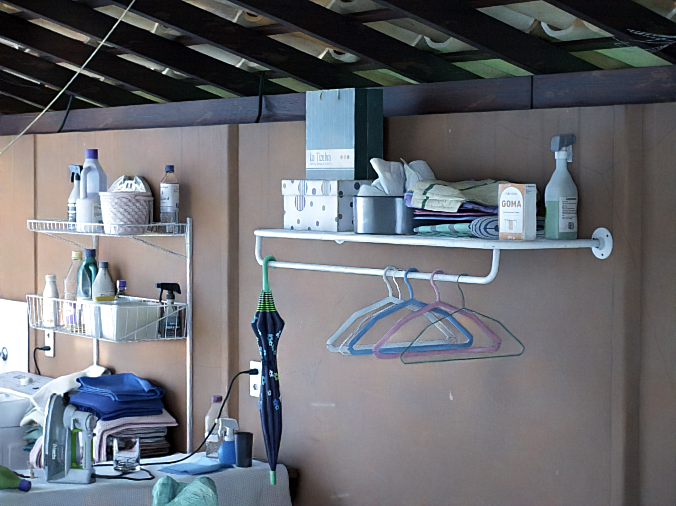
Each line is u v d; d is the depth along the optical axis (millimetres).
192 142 6169
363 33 4967
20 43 6064
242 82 5960
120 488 5236
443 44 5026
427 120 5004
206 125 6208
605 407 4402
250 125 5832
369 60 5016
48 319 6625
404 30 5113
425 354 4420
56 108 7280
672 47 4206
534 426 4635
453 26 4489
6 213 7575
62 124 7156
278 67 5428
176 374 6305
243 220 5884
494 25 4565
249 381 5873
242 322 5904
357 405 5334
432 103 5085
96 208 6347
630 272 4288
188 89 6437
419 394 5065
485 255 4794
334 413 5442
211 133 6054
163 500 4517
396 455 5168
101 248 6799
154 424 6191
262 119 5886
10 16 6033
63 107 7297
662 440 4234
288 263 5028
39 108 7811
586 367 4458
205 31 5276
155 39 5767
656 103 4227
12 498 5047
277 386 5133
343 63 5553
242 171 5883
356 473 5347
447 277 4394
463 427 4893
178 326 6206
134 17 5788
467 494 4885
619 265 4304
